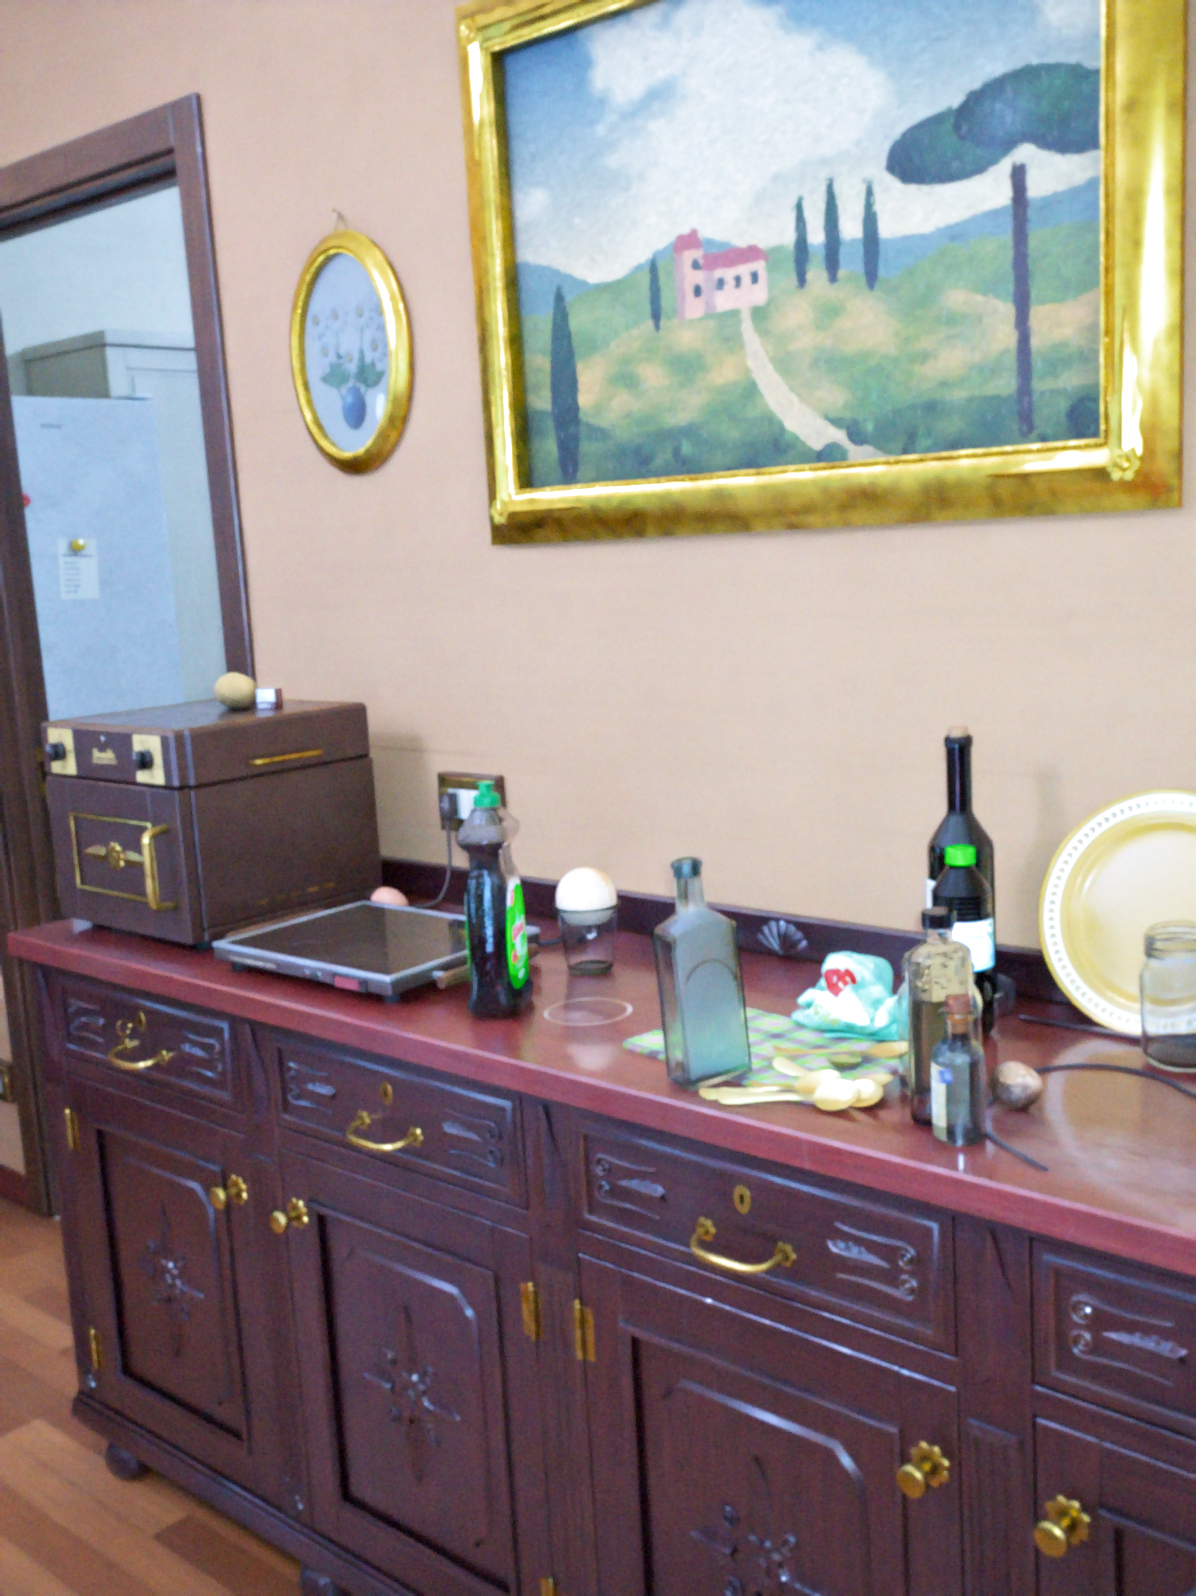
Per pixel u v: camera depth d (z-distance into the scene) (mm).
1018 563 1766
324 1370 2074
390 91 2302
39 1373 2904
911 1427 1454
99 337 4233
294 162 2467
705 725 2100
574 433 2163
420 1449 1968
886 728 1914
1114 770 1730
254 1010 2007
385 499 2452
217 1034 2128
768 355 1934
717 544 2039
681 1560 1689
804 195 1865
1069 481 1671
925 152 1756
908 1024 1441
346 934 2137
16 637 3408
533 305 2175
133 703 4106
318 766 2353
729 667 2058
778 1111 1505
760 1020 1770
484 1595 1928
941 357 1781
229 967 2143
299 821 2331
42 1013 2441
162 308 4838
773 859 2060
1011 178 1695
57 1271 3313
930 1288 1409
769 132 1883
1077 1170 1335
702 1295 1604
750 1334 1569
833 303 1862
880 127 1787
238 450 2679
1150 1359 1282
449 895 2449
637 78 1998
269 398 2602
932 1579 1466
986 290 1733
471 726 2404
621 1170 1653
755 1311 1559
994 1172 1340
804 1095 1519
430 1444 1956
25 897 3477
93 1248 2457
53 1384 2863
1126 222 1591
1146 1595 1329
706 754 2107
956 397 1777
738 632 2039
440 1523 1968
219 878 2235
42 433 3873
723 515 1989
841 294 1853
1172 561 1651
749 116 1898
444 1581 1978
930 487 1784
